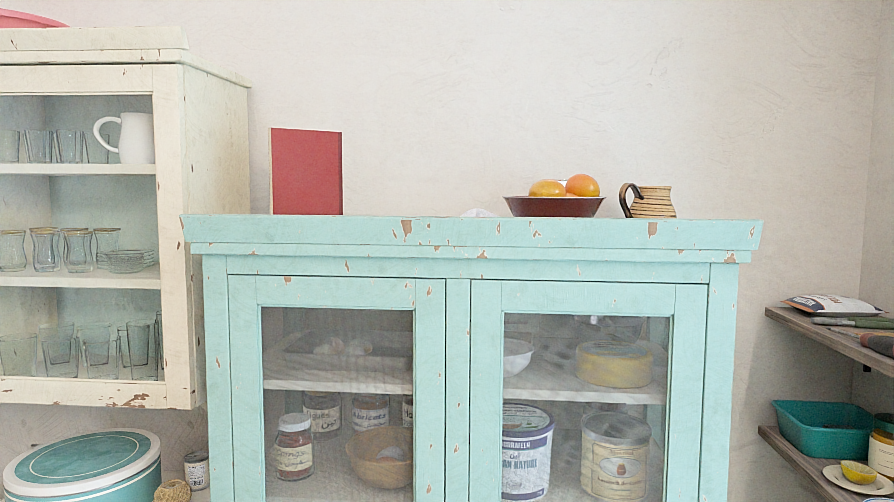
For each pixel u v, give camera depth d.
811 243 1.334
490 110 1.374
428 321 0.997
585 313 0.974
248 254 1.001
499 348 0.990
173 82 1.112
